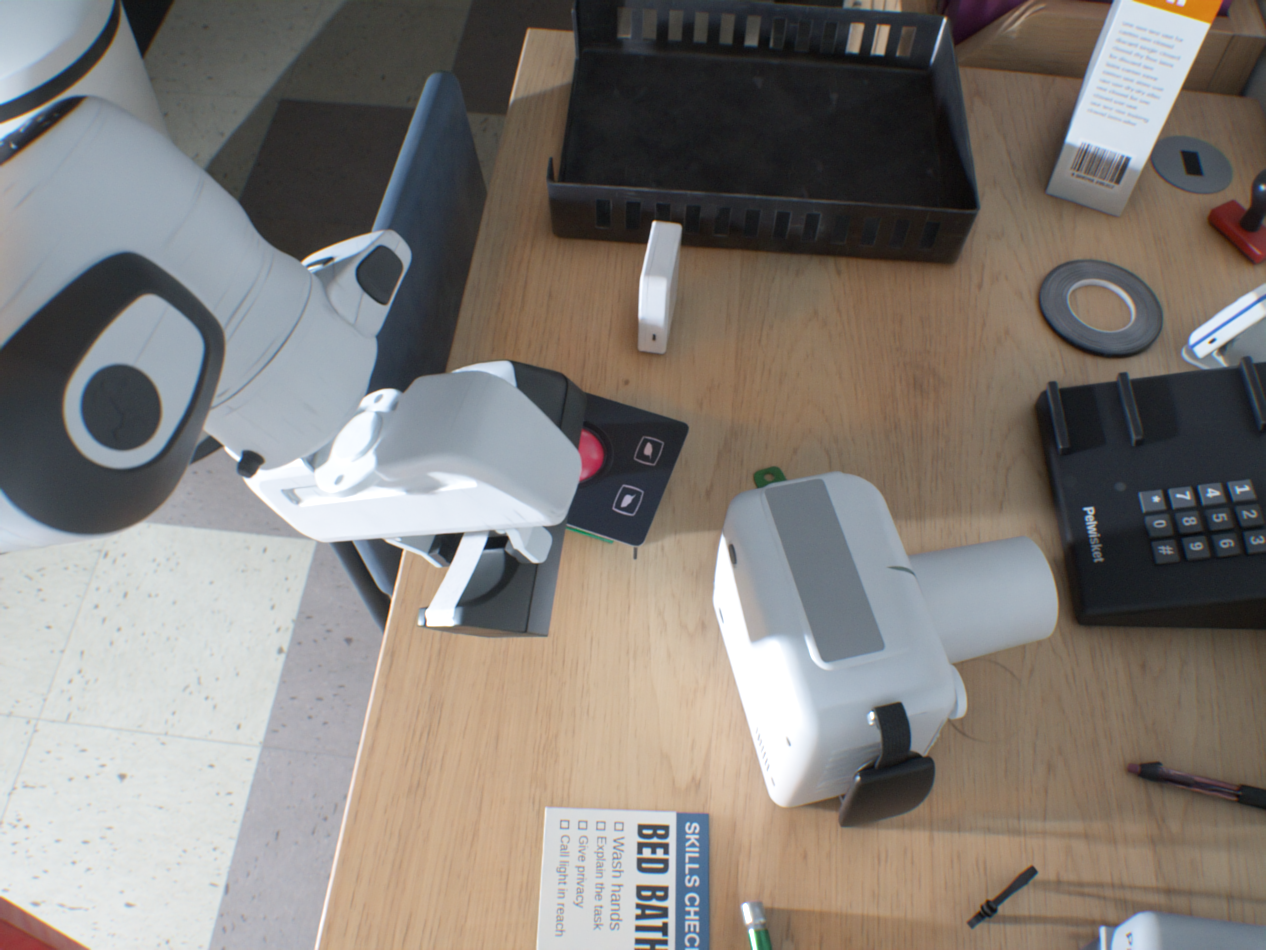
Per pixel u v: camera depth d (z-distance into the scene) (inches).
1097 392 34.28
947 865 27.81
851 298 37.59
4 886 54.62
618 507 31.09
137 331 17.49
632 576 31.89
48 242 17.36
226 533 65.65
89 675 60.71
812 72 43.52
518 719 29.57
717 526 32.82
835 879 27.58
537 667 30.36
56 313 16.96
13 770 57.75
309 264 23.14
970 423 35.01
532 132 41.48
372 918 26.78
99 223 17.83
